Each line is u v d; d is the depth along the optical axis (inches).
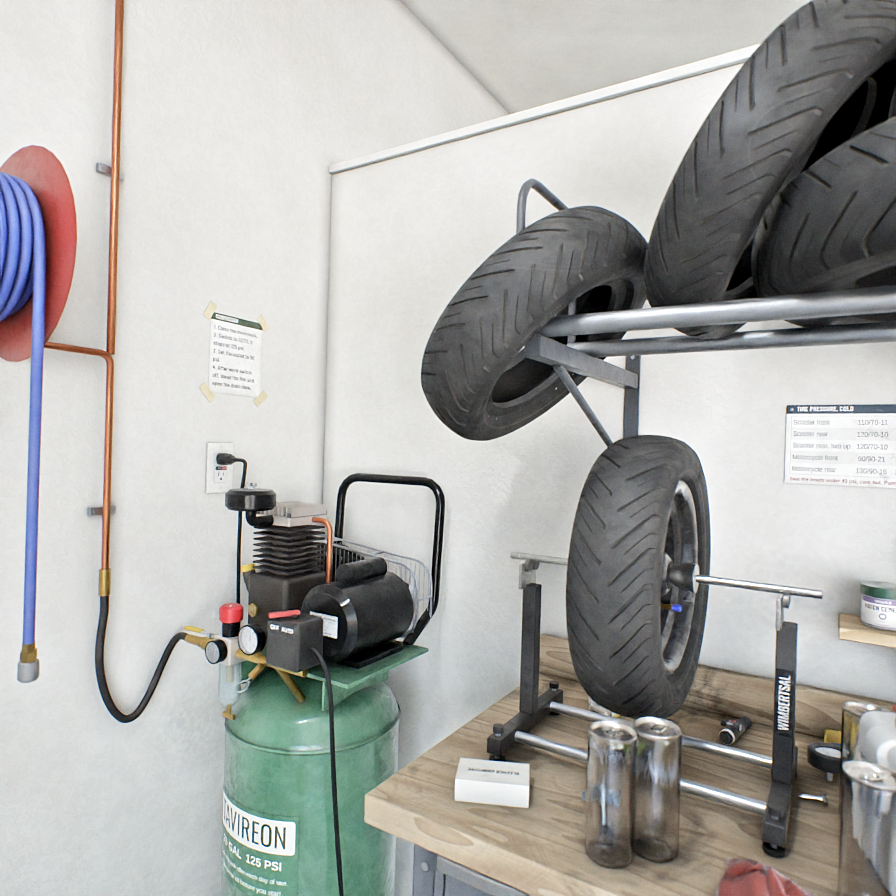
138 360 50.00
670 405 48.95
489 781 33.57
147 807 51.74
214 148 55.41
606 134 51.87
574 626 31.96
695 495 39.87
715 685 46.12
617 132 51.38
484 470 57.61
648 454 33.75
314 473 67.04
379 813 33.57
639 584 30.14
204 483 55.50
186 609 54.32
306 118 64.62
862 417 42.26
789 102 24.88
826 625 43.32
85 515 46.83
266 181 60.43
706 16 78.47
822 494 43.52
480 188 58.13
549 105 54.06
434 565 55.98
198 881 56.13
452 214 59.71
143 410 50.47
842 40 24.61
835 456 43.06
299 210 64.16
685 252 28.78
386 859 49.55
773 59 25.32
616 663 31.05
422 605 61.08
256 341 59.90
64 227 32.91
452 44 85.36
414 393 61.83
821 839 31.27
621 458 33.96
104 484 47.04
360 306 65.58
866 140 22.68
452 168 59.76
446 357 34.25
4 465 42.21
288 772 45.16
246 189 58.46
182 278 53.10
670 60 87.46
